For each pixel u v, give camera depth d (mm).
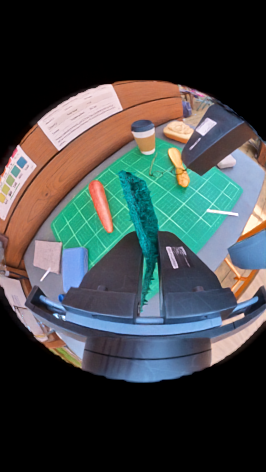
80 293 51
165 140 370
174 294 51
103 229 301
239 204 255
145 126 251
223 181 279
